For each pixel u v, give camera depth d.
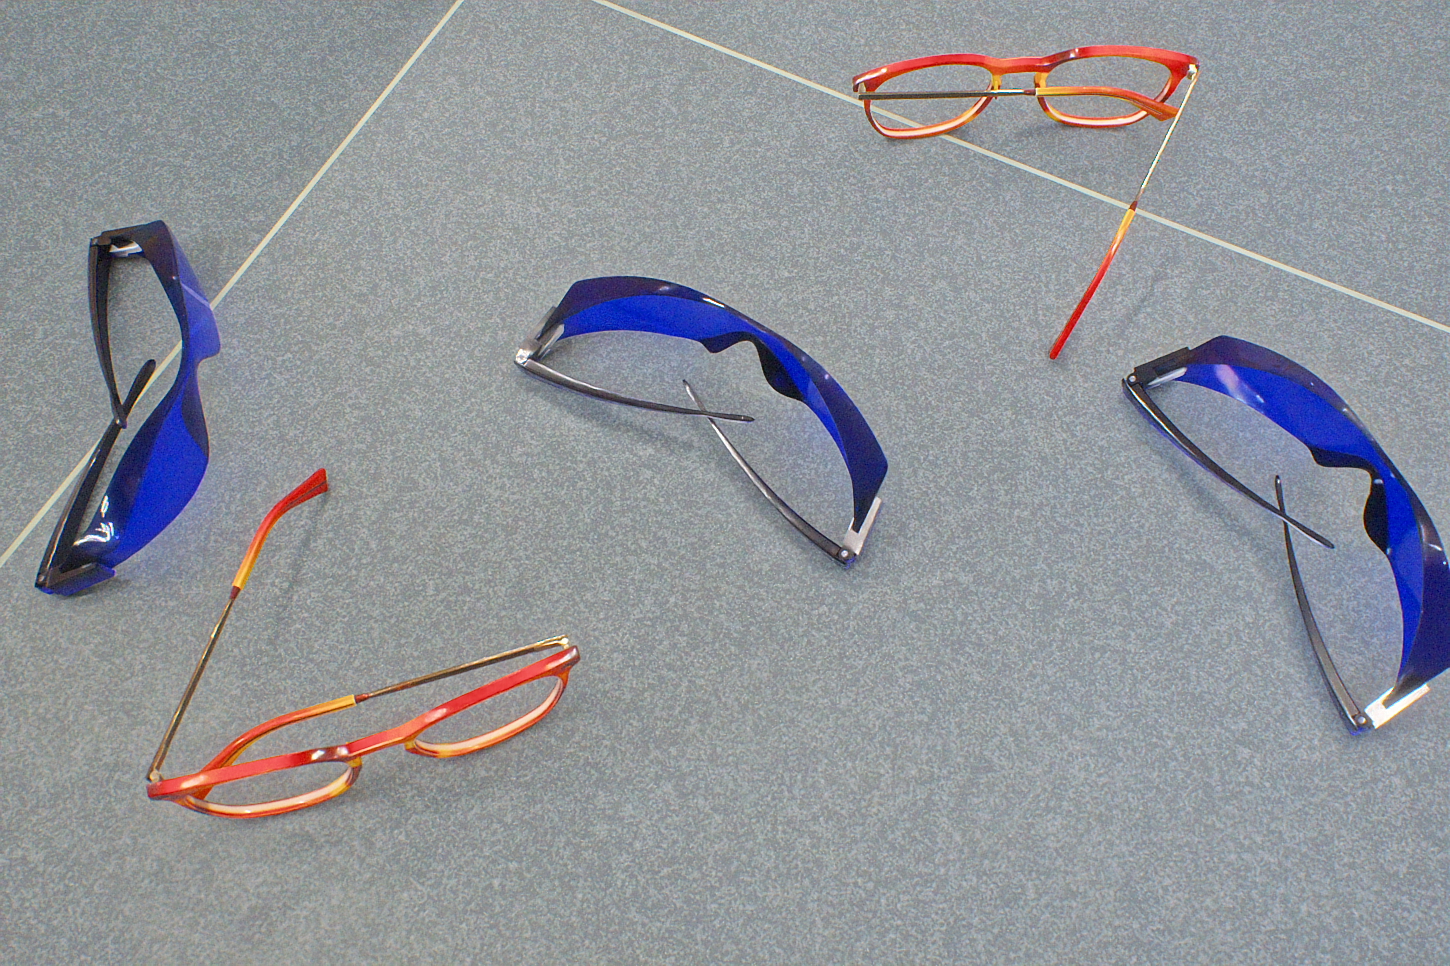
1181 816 0.500
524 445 0.566
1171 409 0.572
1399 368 0.580
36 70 0.653
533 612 0.535
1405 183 0.621
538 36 0.661
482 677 0.523
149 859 0.495
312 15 0.667
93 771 0.509
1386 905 0.487
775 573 0.541
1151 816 0.500
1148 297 0.596
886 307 0.594
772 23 0.664
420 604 0.536
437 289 0.599
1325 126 0.635
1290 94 0.643
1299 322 0.590
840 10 0.667
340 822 0.500
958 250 0.607
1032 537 0.547
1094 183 0.622
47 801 0.505
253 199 0.620
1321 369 0.580
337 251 0.608
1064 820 0.499
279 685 0.523
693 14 0.667
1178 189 0.620
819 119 0.639
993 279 0.600
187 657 0.528
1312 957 0.479
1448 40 0.656
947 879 0.490
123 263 0.606
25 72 0.652
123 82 0.649
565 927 0.484
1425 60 0.651
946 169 0.626
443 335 0.589
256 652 0.528
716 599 0.537
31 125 0.639
